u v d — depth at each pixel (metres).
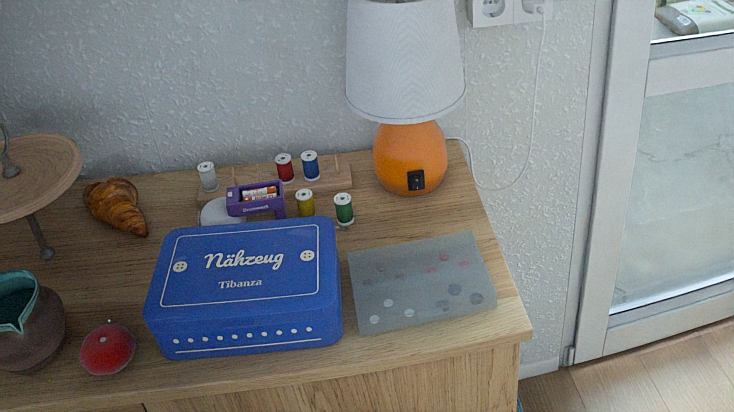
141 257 0.743
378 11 0.763
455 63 0.839
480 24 0.959
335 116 0.993
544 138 1.132
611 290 1.337
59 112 0.852
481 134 1.088
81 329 0.623
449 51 0.821
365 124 1.014
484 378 0.712
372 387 0.663
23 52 0.803
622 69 1.098
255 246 0.690
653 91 1.140
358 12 0.780
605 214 1.230
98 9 0.817
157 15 0.848
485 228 0.842
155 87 0.886
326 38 0.938
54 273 0.696
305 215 0.835
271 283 0.638
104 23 0.827
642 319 1.432
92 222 0.794
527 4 0.956
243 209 0.784
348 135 1.013
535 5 0.943
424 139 0.880
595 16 1.062
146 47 0.860
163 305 0.592
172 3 0.848
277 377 0.601
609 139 1.152
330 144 1.010
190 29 0.870
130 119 0.892
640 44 1.088
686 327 1.498
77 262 0.719
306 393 0.639
